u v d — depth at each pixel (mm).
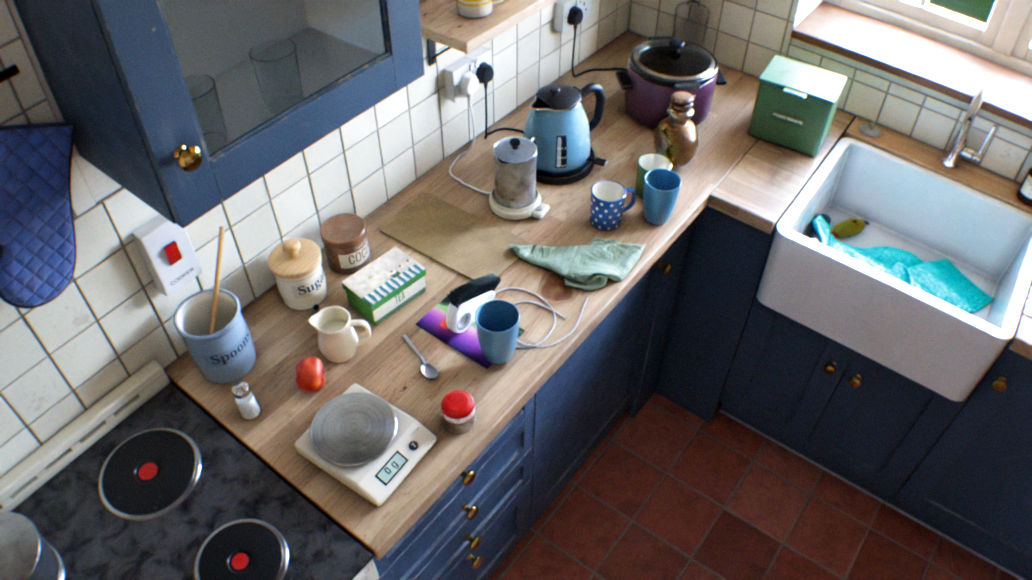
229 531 1229
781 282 1860
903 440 1965
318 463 1302
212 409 1408
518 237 1736
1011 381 1640
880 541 2161
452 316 1485
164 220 1283
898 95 1993
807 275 1793
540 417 1698
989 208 1876
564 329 1550
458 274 1659
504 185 1717
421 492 1293
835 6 2177
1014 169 1893
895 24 2107
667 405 2517
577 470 2195
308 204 1608
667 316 2223
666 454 2386
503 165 1671
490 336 1402
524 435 1666
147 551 1206
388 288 1532
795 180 1896
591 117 2084
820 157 1967
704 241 2011
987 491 1881
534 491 1933
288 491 1293
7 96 977
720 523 2217
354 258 1627
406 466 1307
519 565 2132
